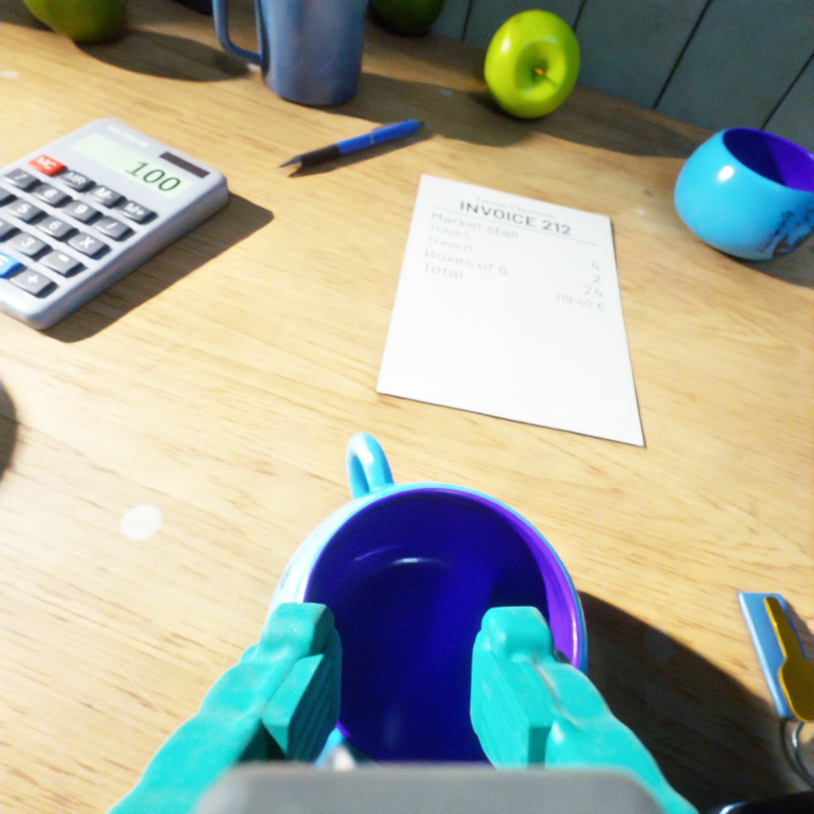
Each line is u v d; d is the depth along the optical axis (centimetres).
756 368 36.1
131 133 34.8
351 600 22.2
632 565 26.1
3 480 22.9
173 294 30.4
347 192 38.7
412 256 35.9
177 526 23.1
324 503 25.0
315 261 34.0
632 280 39.0
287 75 42.3
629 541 26.8
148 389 26.6
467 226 38.9
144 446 24.9
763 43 50.9
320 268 33.7
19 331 27.2
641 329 36.1
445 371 30.6
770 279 42.6
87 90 40.0
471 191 41.4
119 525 22.7
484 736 12.8
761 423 33.2
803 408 34.7
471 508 21.0
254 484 24.9
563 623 19.7
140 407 26.0
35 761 17.9
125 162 33.2
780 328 39.1
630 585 25.4
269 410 27.2
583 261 39.1
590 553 26.0
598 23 53.7
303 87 42.9
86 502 23.0
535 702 10.8
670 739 21.9
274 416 27.1
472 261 36.8
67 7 39.4
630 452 30.0
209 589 21.9
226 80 44.4
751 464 31.1
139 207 31.1
